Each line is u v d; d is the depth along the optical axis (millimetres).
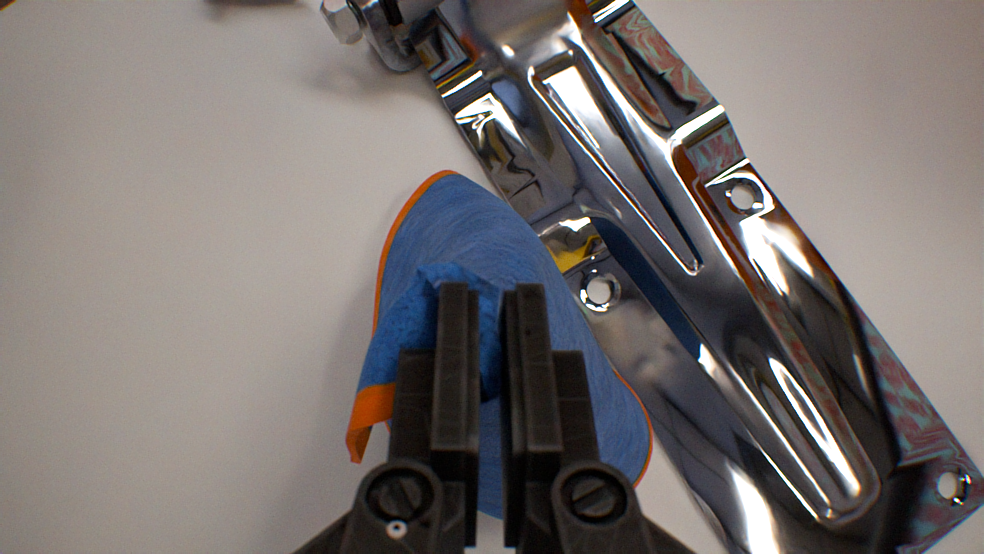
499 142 310
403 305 137
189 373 304
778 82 324
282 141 322
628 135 308
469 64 314
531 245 177
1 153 324
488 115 313
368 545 92
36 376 305
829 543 283
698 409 294
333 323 307
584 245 304
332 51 330
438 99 325
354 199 317
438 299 139
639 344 299
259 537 291
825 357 296
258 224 316
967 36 327
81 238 316
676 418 293
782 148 318
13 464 298
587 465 103
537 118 309
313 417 300
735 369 292
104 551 291
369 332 306
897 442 289
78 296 311
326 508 293
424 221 218
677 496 291
